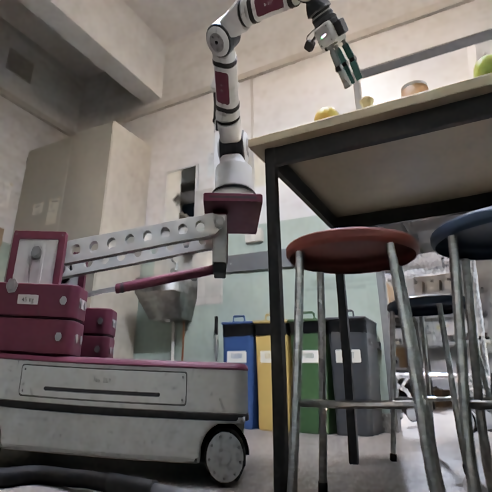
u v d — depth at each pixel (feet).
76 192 13.267
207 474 4.023
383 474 4.110
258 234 11.535
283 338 3.563
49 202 13.806
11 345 3.921
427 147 4.064
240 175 5.154
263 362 9.275
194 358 11.479
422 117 3.520
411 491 3.408
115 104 16.861
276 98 12.842
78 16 12.580
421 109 3.530
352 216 5.655
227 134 5.262
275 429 3.309
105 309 5.308
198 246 5.279
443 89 3.390
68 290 4.093
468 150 4.088
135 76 14.481
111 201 12.764
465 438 2.411
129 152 13.857
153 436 3.617
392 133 3.607
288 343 9.220
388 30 11.639
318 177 4.717
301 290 3.195
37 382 3.787
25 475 3.149
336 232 3.077
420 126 3.504
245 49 14.165
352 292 9.925
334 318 8.771
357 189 4.953
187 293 11.670
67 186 13.597
